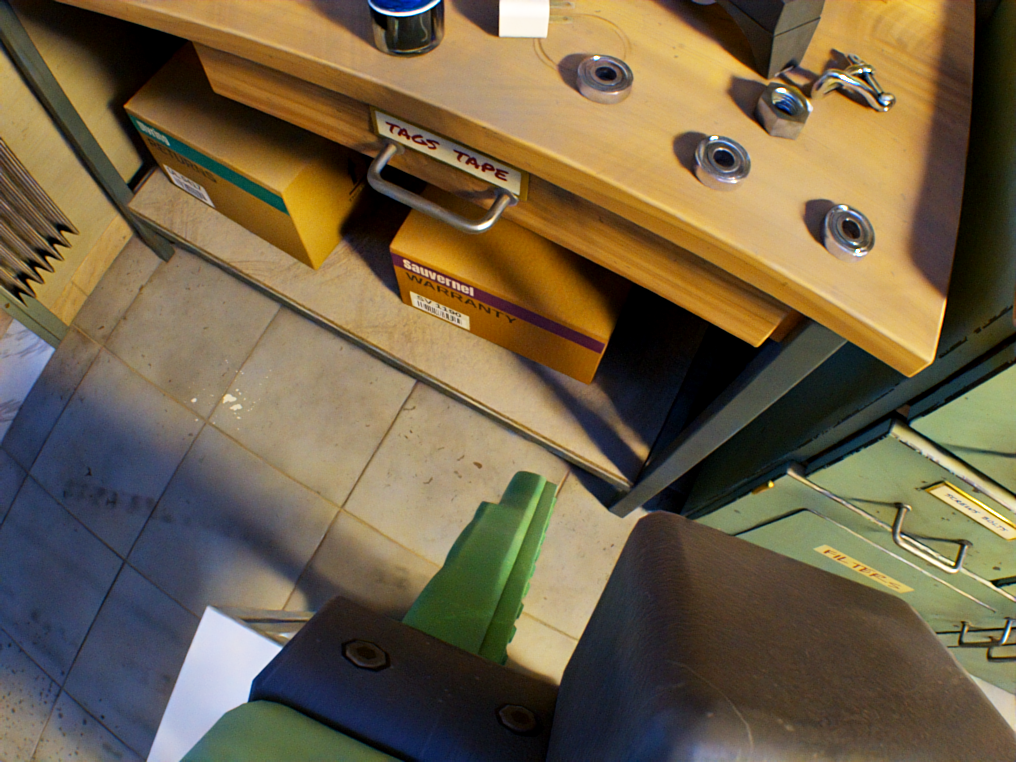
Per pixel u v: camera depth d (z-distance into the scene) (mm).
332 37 384
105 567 1078
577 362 938
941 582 683
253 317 1247
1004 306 335
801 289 344
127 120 1110
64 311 1193
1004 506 474
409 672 59
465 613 93
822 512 701
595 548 1135
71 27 854
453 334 1014
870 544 700
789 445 677
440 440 1185
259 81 469
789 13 335
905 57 408
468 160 435
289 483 1149
